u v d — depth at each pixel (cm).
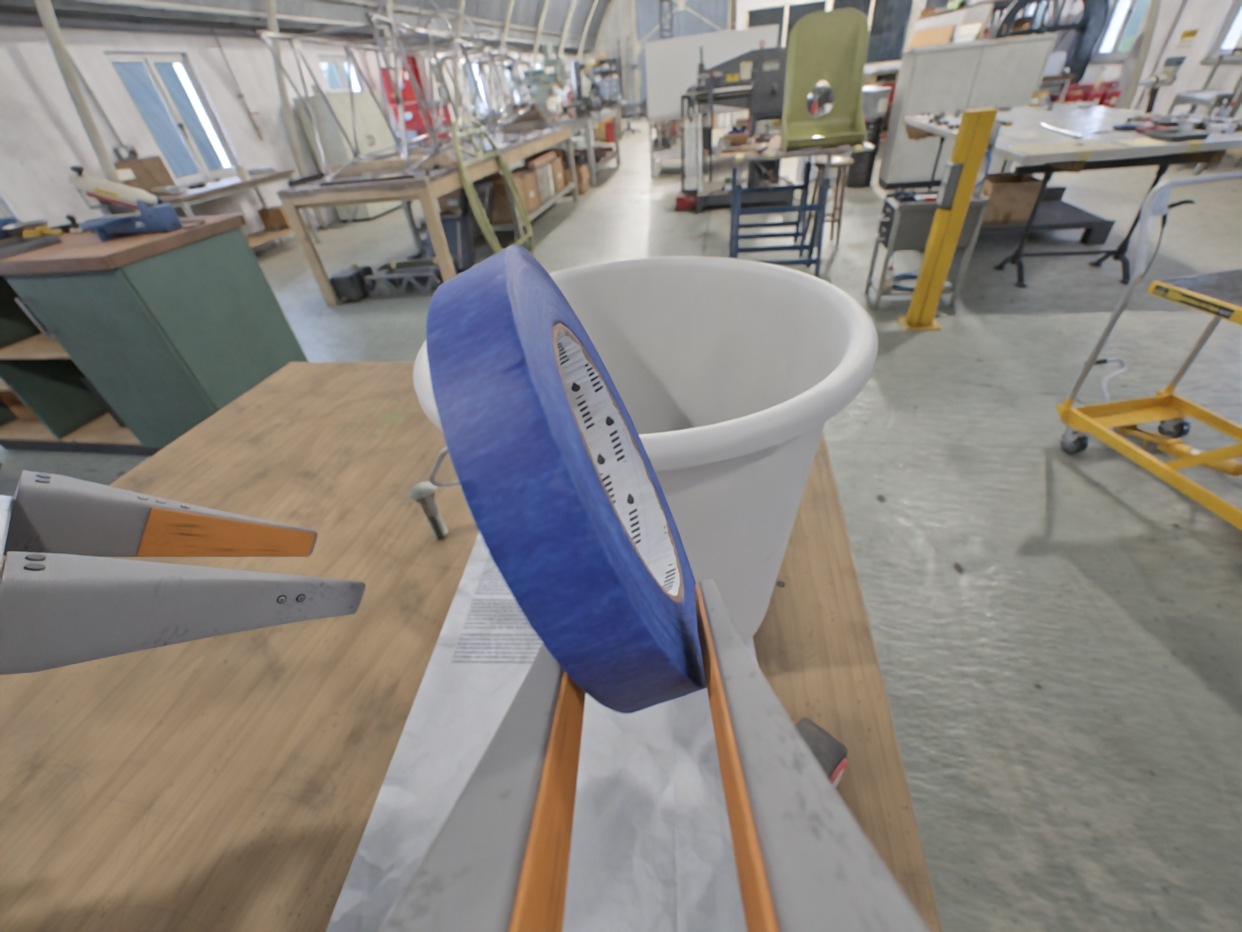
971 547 158.1
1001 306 294.1
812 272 370.5
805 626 45.7
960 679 126.1
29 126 409.6
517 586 8.3
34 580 14.8
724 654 9.2
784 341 40.2
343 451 76.6
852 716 39.1
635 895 31.8
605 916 31.1
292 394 94.0
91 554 22.3
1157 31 618.5
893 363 253.7
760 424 23.0
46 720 45.5
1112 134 282.1
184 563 60.2
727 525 29.3
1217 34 543.3
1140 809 102.0
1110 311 275.8
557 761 7.8
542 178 566.9
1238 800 101.6
